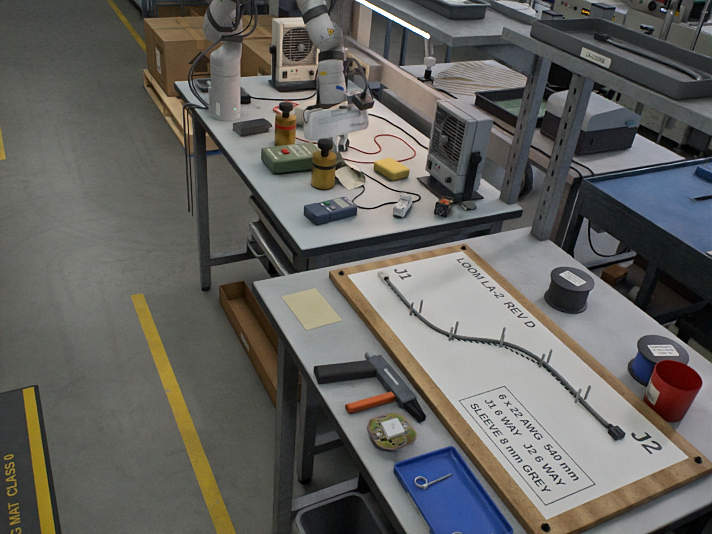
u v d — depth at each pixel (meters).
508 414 1.141
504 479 1.026
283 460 1.689
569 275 1.448
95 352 2.512
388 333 1.296
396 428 1.073
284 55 2.397
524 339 1.317
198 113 2.189
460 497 1.008
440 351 1.264
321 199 1.766
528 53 1.611
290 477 1.739
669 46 1.207
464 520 0.975
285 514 1.816
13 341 2.522
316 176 1.793
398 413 1.113
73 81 4.846
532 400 1.175
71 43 5.575
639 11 4.758
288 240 1.624
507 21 1.639
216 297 2.859
